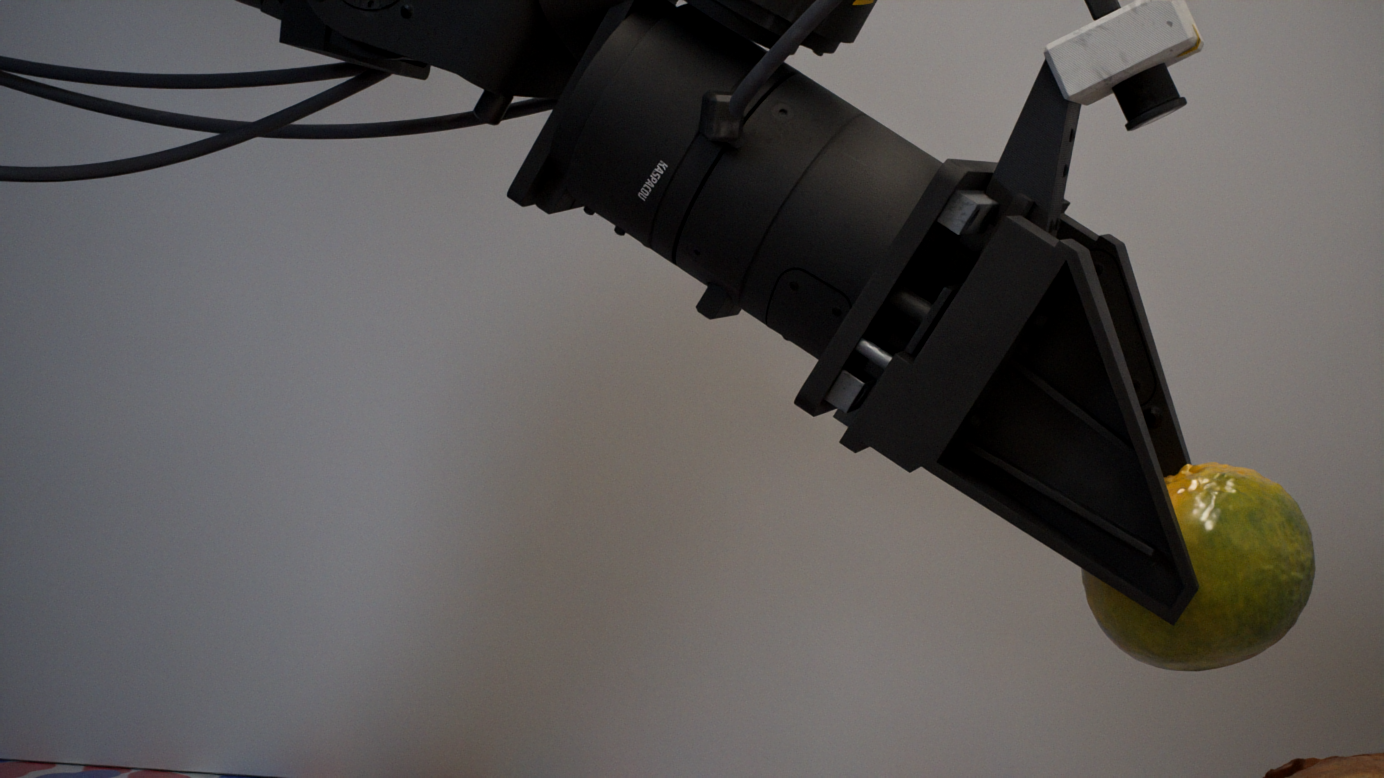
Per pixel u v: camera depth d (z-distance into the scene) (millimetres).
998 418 680
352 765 1266
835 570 1221
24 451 1280
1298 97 1170
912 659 1218
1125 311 735
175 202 1257
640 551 1235
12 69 868
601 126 705
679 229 709
